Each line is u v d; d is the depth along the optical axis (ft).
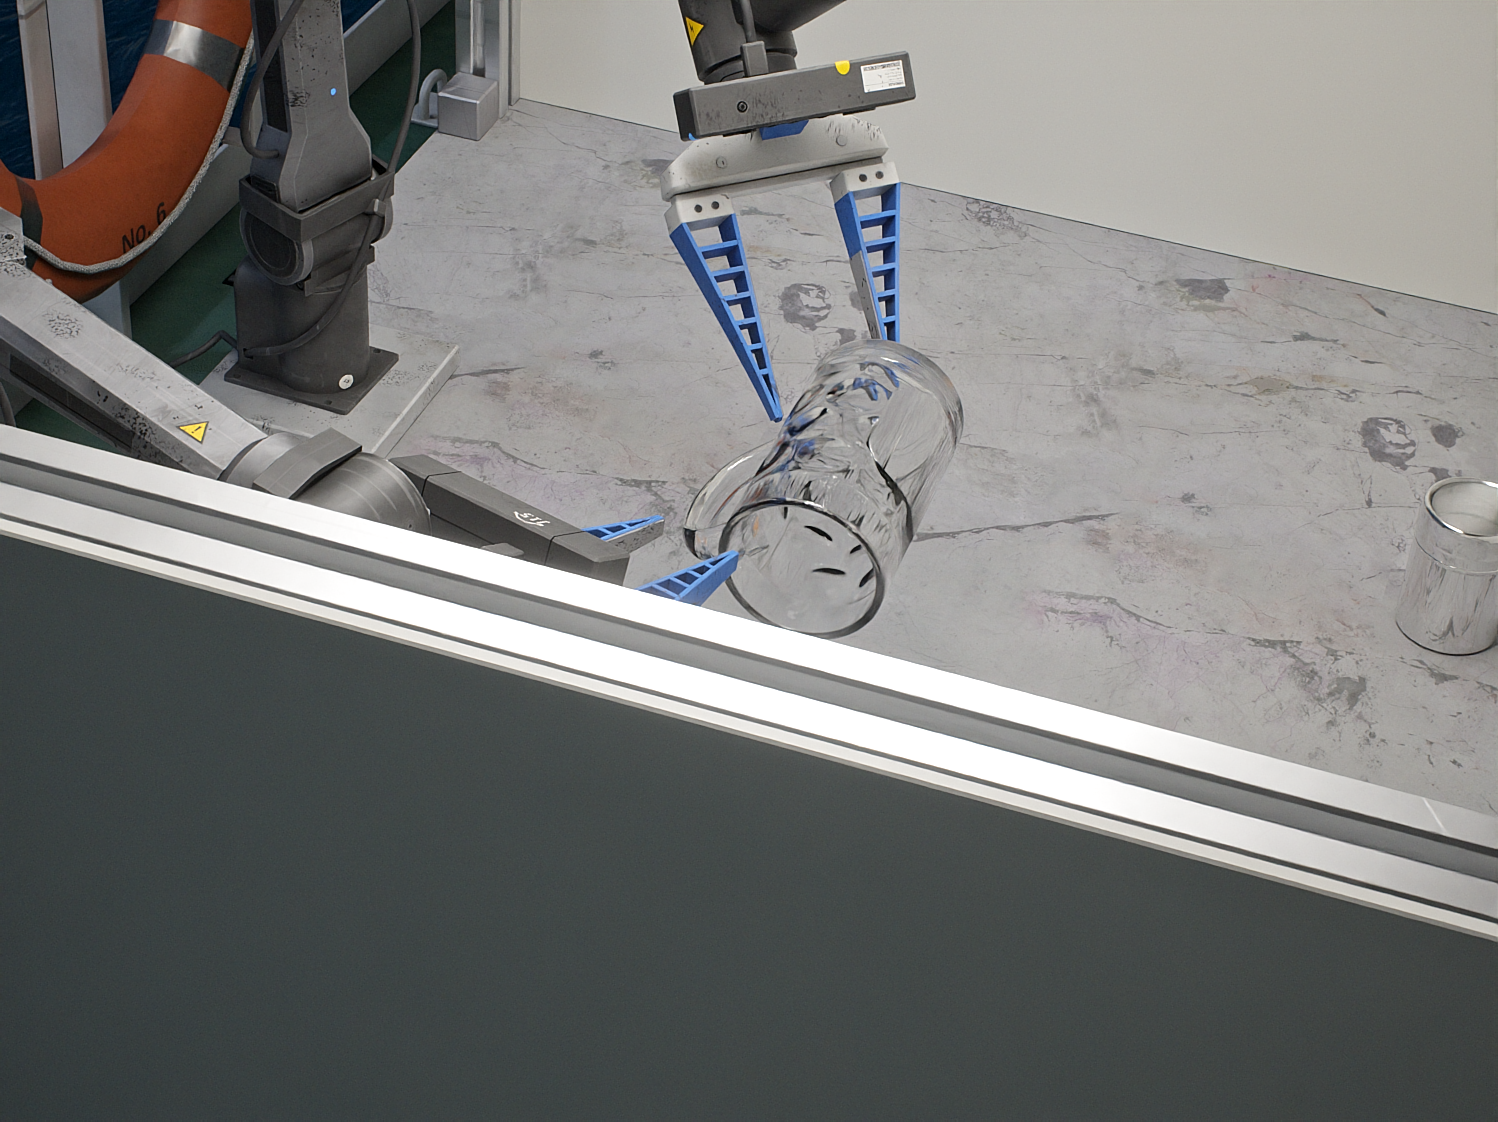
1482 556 5.831
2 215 4.293
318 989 2.807
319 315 6.283
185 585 2.552
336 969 2.780
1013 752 2.470
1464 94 6.783
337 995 2.802
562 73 7.599
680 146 7.529
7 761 2.771
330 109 6.068
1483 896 2.315
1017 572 6.143
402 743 2.572
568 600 2.557
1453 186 6.924
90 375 4.081
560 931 2.642
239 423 4.081
